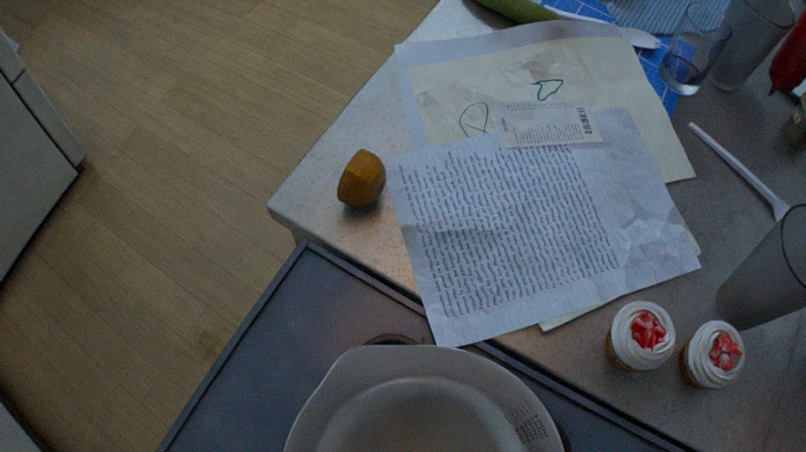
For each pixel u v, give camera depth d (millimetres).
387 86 626
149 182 1541
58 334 1326
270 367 490
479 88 622
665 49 673
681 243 551
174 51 1770
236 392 479
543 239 548
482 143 590
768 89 662
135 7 1884
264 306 515
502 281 528
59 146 1386
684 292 529
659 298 526
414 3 1879
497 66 637
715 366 455
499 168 578
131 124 1633
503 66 635
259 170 1566
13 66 1083
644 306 477
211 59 1751
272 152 1593
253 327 506
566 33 637
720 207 574
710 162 600
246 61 1746
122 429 1232
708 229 561
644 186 576
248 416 470
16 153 1227
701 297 527
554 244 546
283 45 1778
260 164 1575
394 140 594
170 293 1398
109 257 1434
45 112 1270
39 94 1218
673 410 477
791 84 589
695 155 603
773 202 569
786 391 469
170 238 1467
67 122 1639
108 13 1876
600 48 647
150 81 1711
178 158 1579
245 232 1482
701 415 474
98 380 1282
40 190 1380
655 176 581
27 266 1408
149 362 1314
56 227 1468
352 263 548
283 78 1714
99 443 1208
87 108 1664
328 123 1641
